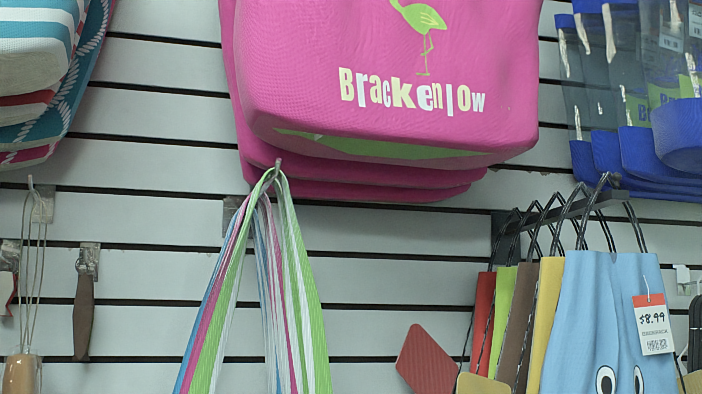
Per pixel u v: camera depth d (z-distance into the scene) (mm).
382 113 878
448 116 896
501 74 927
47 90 883
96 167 1044
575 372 866
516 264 1192
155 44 1096
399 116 881
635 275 917
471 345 1121
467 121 900
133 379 1010
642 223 1274
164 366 1024
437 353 1093
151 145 1070
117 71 1074
